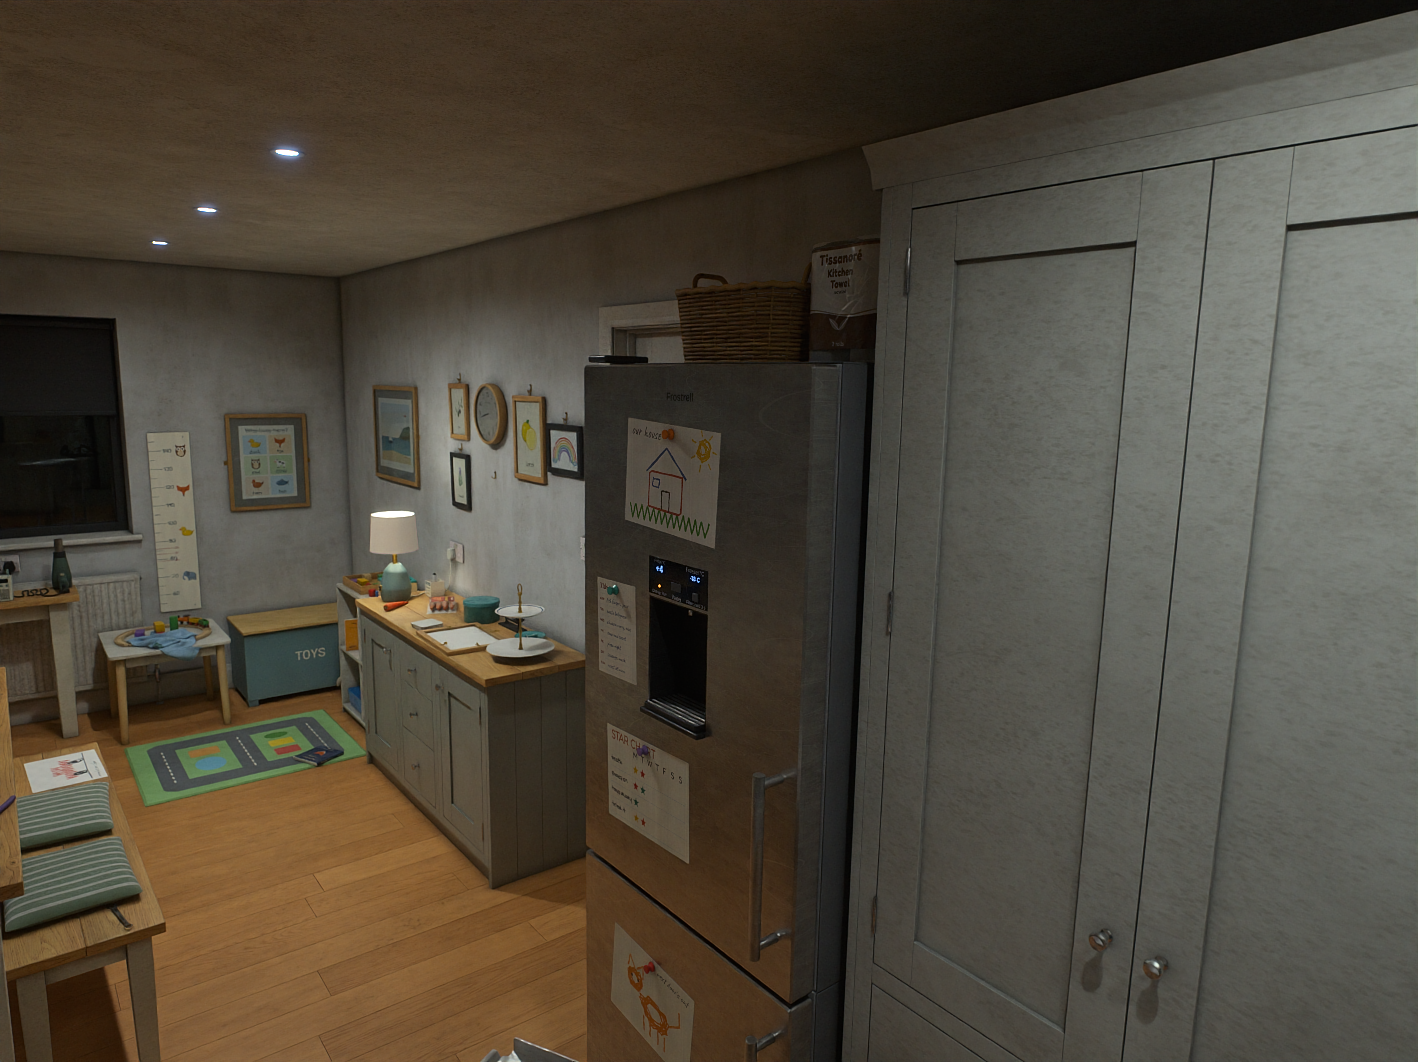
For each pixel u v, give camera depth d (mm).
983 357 1303
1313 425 986
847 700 1574
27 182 2792
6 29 1534
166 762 4261
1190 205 1058
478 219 3324
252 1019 2585
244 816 3774
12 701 4592
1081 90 1753
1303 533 1002
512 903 3190
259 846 3537
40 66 1720
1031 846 1309
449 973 2806
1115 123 1113
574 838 3471
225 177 2680
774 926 1608
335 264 4753
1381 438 938
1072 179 1168
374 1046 2492
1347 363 956
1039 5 1367
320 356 5389
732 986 1721
